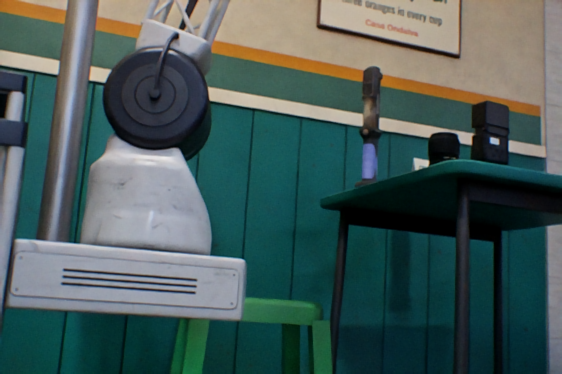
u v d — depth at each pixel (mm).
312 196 2038
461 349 1239
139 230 908
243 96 2001
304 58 2115
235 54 2034
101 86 1865
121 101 958
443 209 1686
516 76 2408
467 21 2369
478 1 2401
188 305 869
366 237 2081
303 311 1458
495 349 1887
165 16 1103
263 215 1973
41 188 1767
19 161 802
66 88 1162
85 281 829
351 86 2159
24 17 1831
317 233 2024
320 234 2027
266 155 2006
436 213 1753
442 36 2305
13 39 1812
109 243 910
